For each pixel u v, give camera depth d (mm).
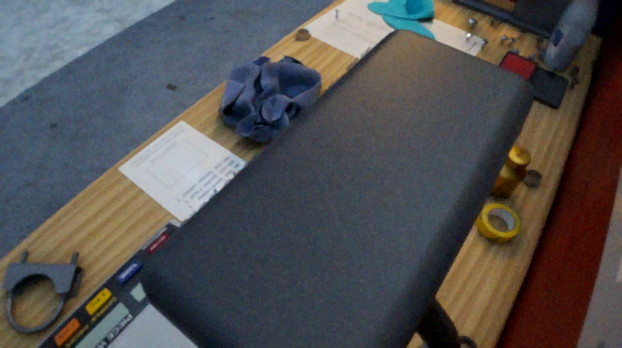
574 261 369
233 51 2262
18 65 2212
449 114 109
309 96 655
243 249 82
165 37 2358
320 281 78
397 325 74
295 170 96
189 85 2069
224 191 93
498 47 808
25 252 482
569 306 321
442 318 148
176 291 77
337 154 99
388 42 131
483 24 864
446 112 109
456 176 95
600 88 654
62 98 2011
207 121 658
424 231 85
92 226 529
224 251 82
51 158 1747
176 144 624
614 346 189
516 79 119
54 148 1786
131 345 354
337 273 79
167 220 537
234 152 615
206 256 81
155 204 553
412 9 861
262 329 72
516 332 413
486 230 516
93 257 499
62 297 449
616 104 505
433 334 148
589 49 821
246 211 88
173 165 597
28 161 1735
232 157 608
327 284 78
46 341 392
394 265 80
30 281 471
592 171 467
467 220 90
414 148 100
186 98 2004
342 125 105
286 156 98
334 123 106
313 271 79
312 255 81
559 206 533
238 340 71
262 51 2264
